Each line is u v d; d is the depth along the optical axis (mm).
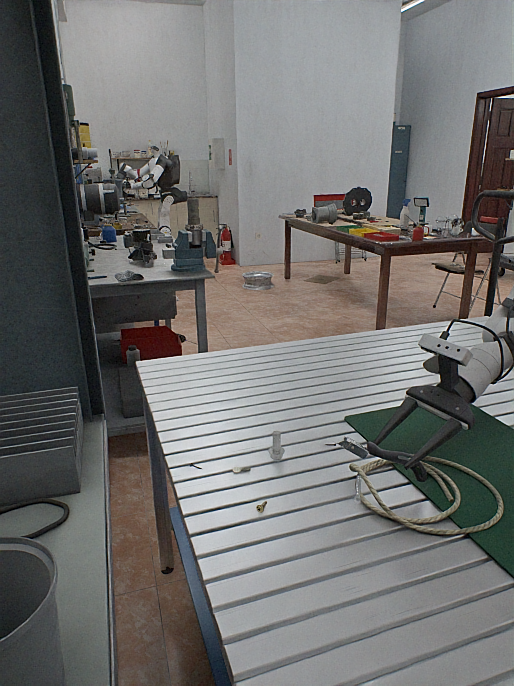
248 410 1185
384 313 4006
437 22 7404
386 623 634
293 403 1216
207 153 7848
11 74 701
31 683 365
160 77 7311
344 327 4256
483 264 6753
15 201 754
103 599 519
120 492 2150
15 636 337
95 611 505
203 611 1295
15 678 351
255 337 4039
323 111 6467
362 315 4581
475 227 2201
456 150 7323
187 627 1520
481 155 7039
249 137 6303
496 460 968
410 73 8153
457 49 7072
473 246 4045
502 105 6837
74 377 869
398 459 866
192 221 2176
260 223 6709
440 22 7342
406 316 4535
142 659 1423
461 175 7282
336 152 6696
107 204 3402
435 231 4298
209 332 4173
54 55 707
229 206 7002
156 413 1176
